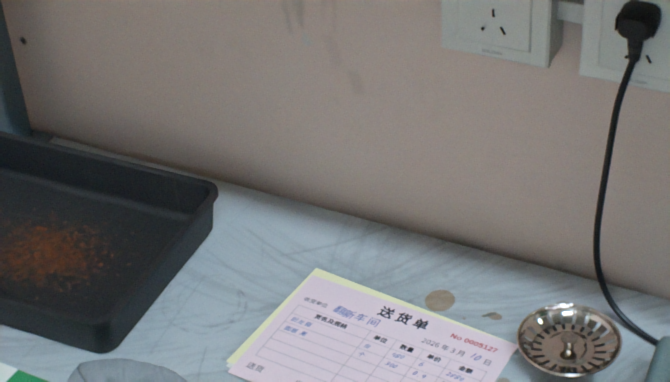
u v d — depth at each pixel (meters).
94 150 1.298
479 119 1.084
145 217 1.201
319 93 1.149
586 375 0.973
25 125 1.307
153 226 1.190
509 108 1.064
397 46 1.080
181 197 1.186
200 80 1.207
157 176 1.186
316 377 1.027
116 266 1.148
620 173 1.050
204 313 1.099
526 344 1.010
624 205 1.066
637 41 0.912
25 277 1.143
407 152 1.141
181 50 1.196
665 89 0.946
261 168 1.236
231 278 1.132
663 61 0.932
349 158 1.177
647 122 1.011
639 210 1.062
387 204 1.188
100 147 1.327
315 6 1.096
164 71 1.222
